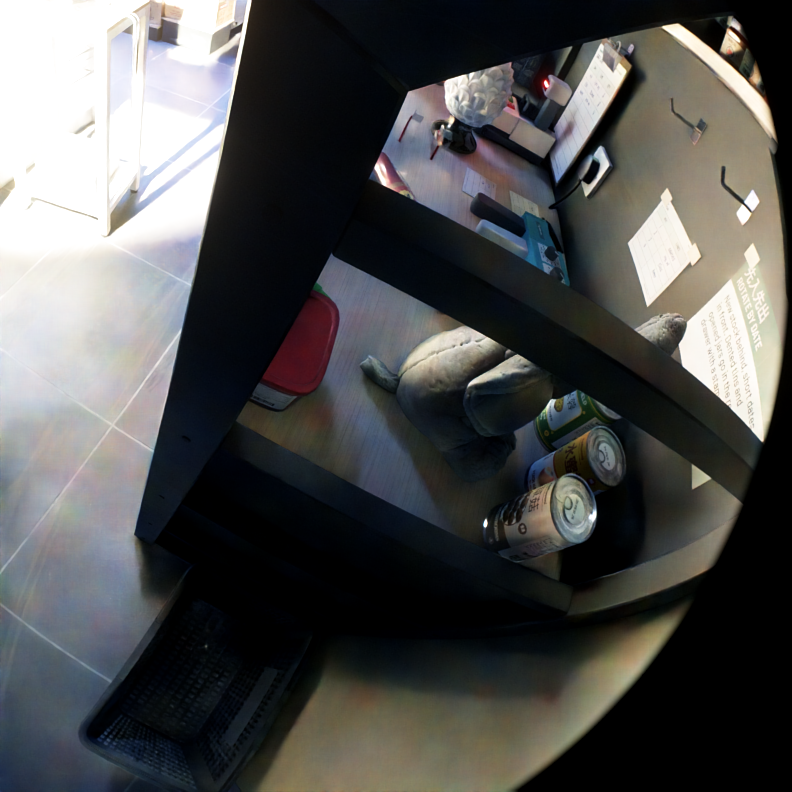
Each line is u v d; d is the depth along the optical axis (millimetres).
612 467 307
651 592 171
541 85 1066
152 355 1513
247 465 388
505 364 320
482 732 270
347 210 166
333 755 472
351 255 183
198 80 2787
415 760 320
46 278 1693
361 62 127
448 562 318
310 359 430
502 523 349
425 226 170
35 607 986
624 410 136
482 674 355
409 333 542
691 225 328
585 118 677
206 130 2404
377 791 317
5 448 1270
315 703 661
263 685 769
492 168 829
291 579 766
